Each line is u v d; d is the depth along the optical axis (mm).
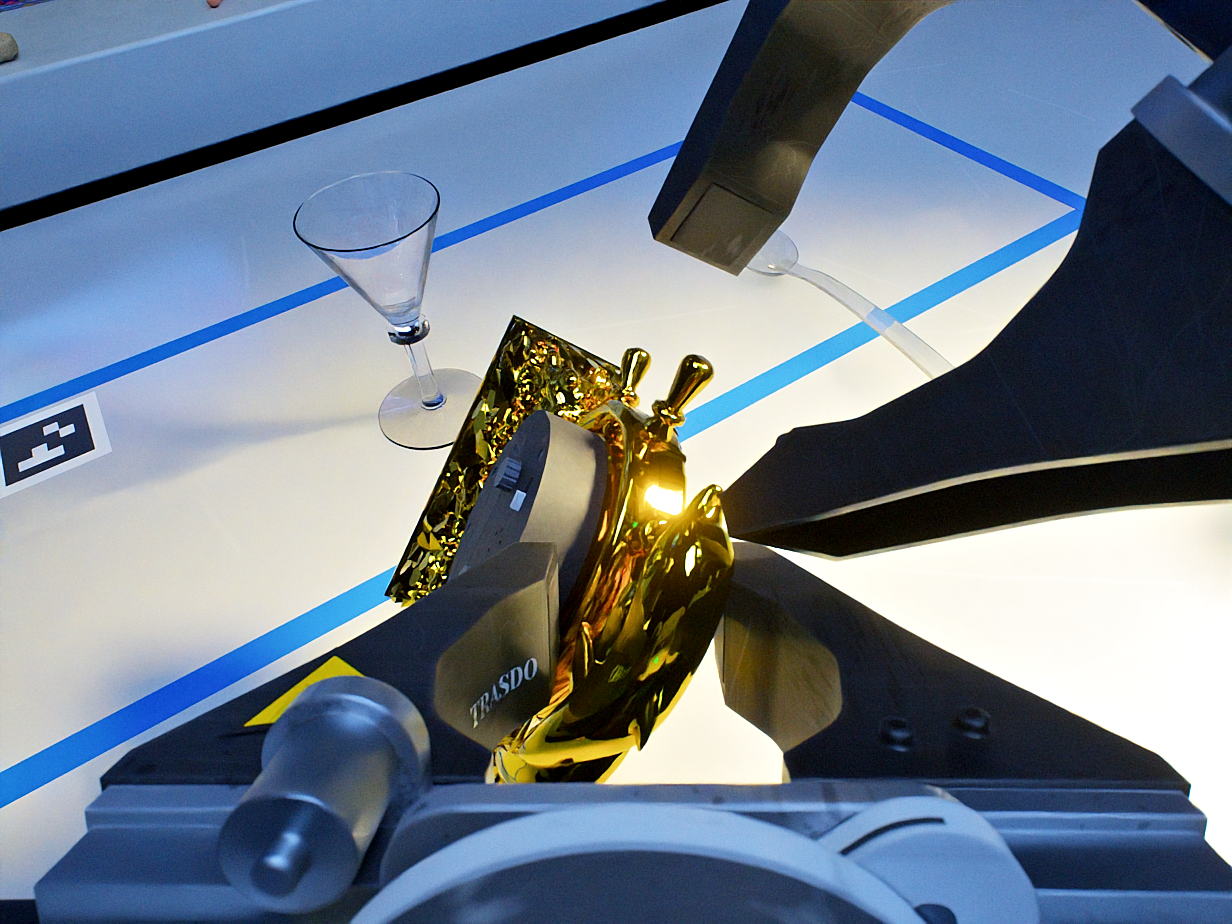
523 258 549
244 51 724
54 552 402
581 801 62
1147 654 327
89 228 615
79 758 328
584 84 732
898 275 508
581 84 732
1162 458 98
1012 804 80
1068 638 334
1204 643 329
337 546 392
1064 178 571
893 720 90
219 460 438
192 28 694
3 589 388
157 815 81
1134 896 71
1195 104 69
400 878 58
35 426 466
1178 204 81
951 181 578
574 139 661
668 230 179
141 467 438
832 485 113
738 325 486
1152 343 80
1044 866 74
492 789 64
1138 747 88
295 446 441
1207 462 93
